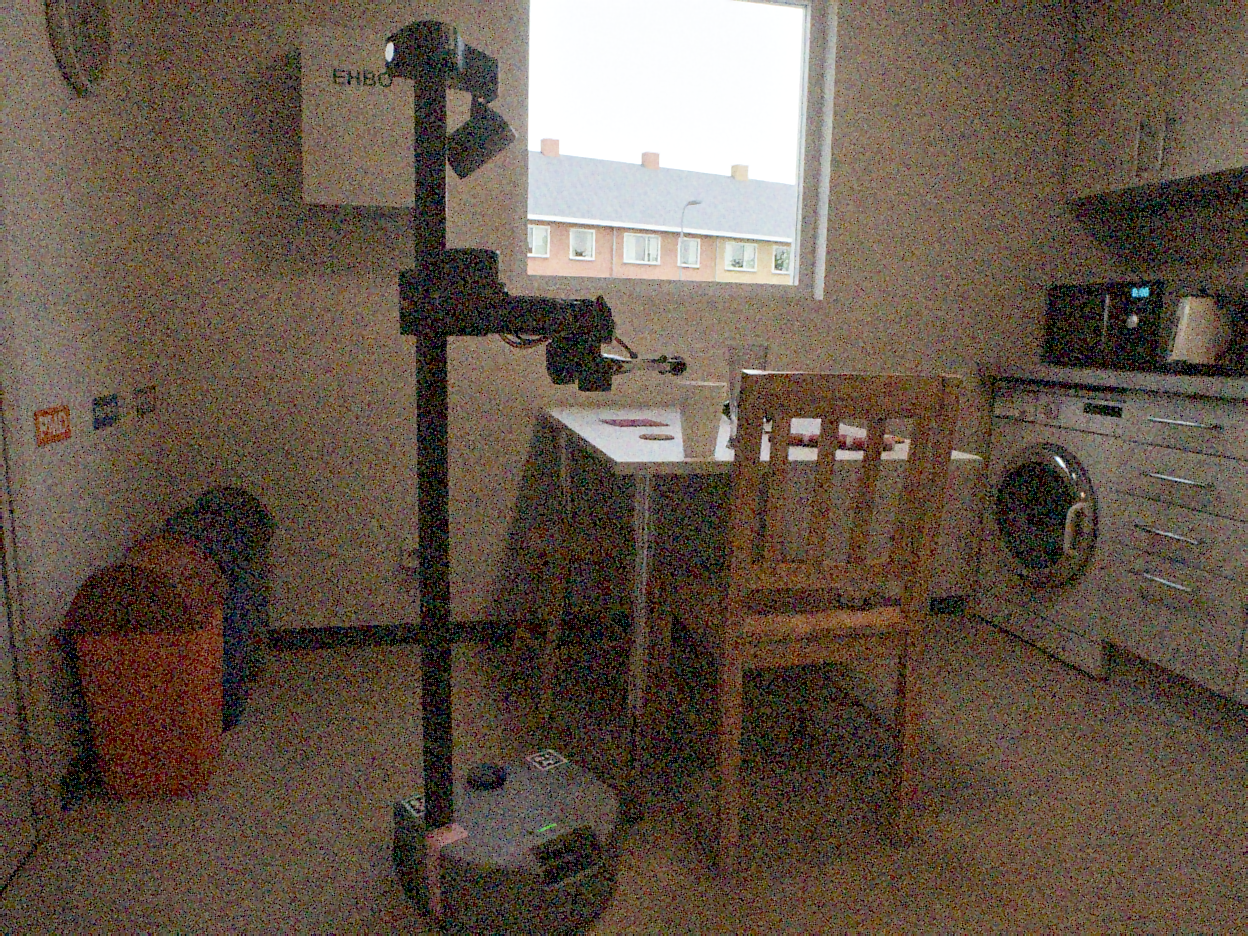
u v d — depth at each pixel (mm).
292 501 2467
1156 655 2164
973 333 2852
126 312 2056
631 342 2605
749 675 2438
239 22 2226
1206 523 2014
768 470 1427
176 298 2308
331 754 1919
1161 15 2377
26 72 1509
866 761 1947
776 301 2682
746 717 2167
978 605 2960
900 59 2637
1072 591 2505
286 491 2458
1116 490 2333
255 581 2239
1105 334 2511
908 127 2680
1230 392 1902
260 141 2288
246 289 2344
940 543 2960
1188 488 2065
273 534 2400
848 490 2847
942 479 1502
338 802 1722
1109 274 2930
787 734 2077
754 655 1517
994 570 2869
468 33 2356
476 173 2425
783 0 2632
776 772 1892
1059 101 2780
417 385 1272
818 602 1670
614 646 2156
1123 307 2489
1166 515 2133
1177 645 2099
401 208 2274
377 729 2049
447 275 1155
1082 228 2877
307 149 2180
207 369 2357
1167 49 2364
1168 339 2404
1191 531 2058
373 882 1471
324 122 2178
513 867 1284
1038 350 2918
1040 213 2832
